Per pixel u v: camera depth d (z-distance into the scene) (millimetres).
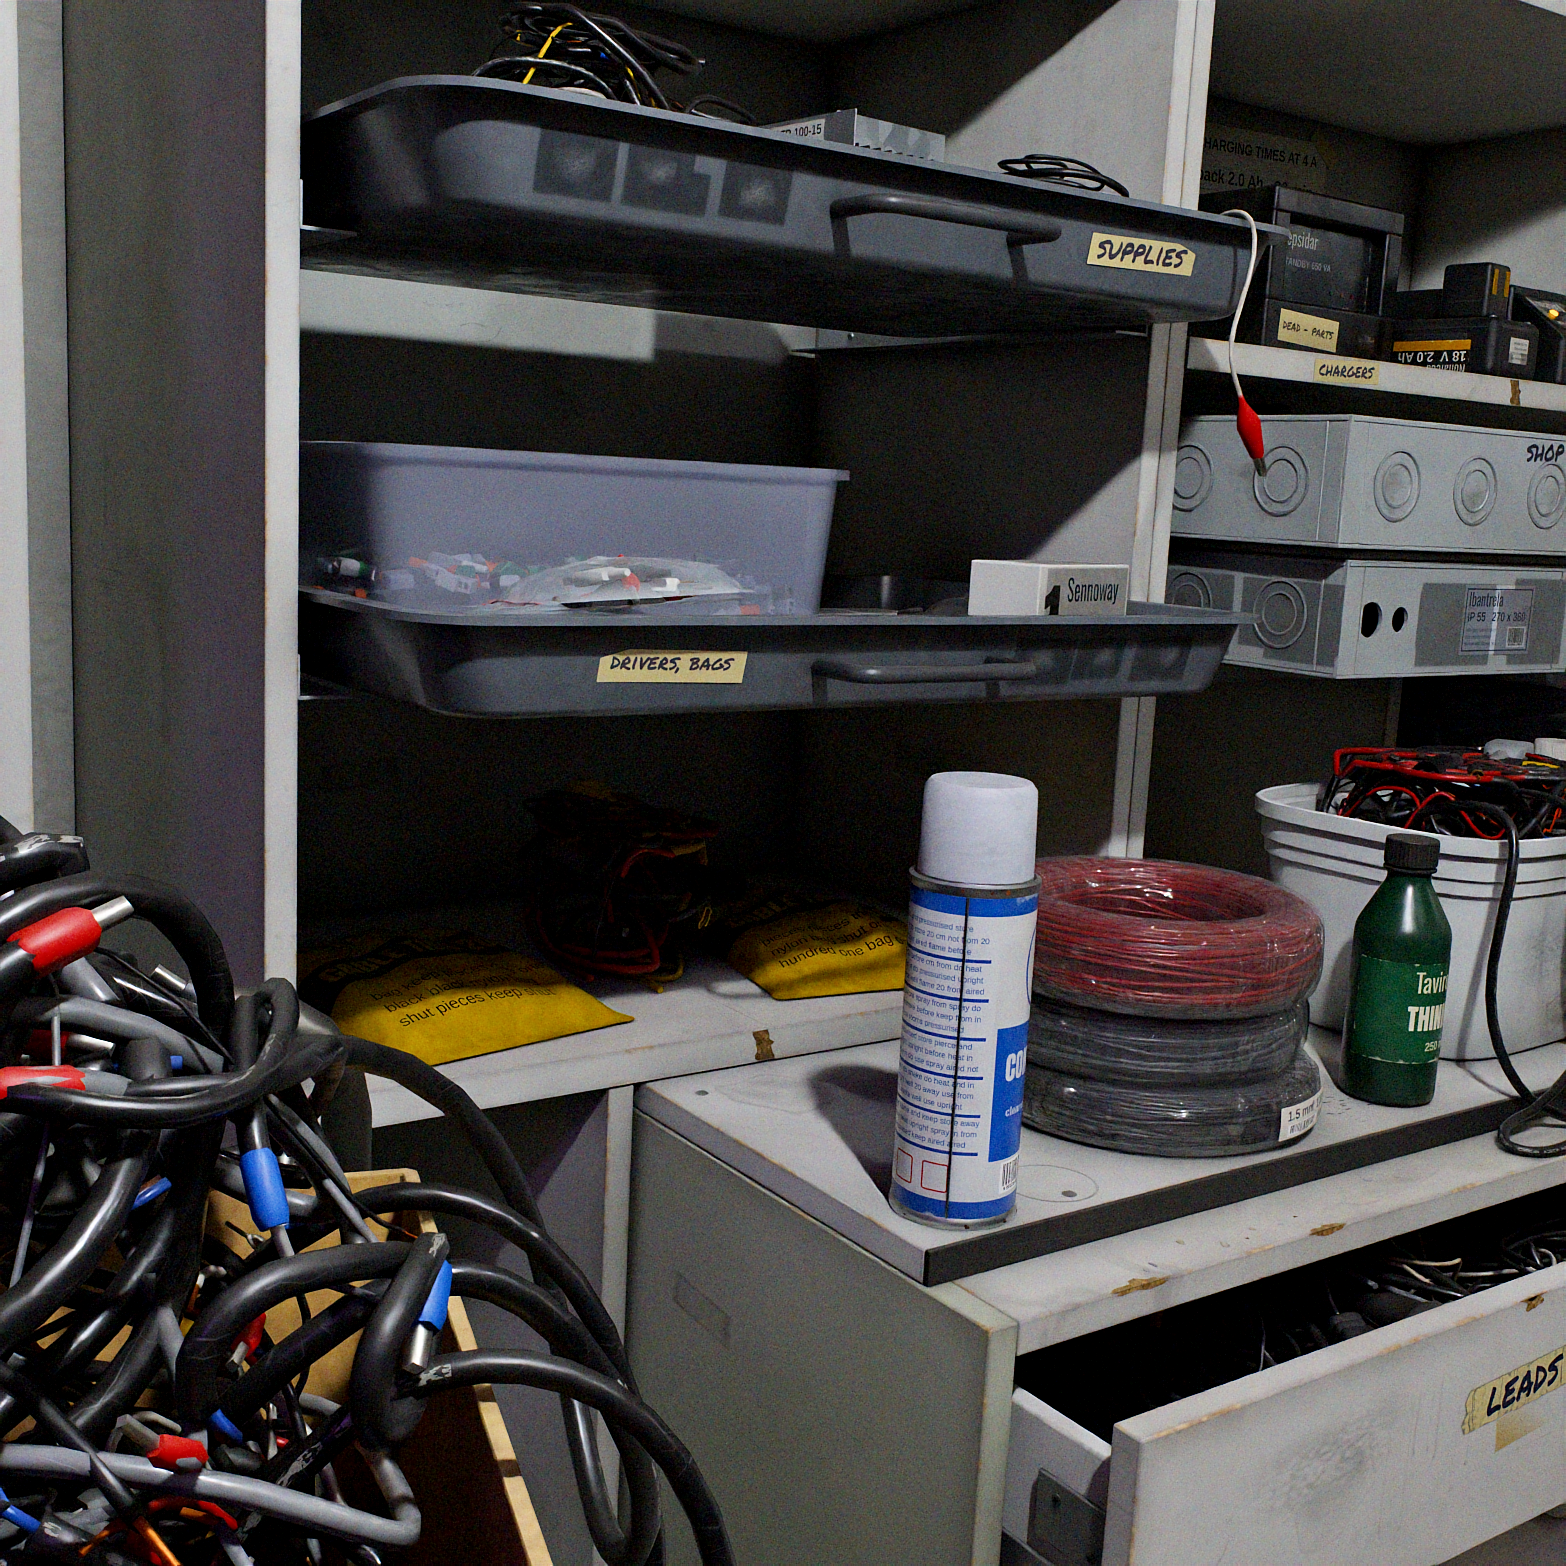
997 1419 829
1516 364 1476
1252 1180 986
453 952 1131
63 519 1209
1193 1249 917
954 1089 868
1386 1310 1006
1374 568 1201
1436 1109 1099
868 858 1503
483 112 789
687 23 1408
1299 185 1833
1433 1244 1152
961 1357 834
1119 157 1225
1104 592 1118
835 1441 923
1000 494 1343
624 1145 1072
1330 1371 841
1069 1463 822
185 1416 286
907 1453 872
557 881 1269
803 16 1384
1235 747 1607
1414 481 1195
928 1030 872
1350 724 1503
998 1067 871
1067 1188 942
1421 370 1378
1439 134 1859
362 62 1268
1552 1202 1150
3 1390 291
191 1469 277
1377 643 1216
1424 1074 1095
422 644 831
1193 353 1234
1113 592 1127
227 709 953
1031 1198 926
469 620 807
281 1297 293
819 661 934
